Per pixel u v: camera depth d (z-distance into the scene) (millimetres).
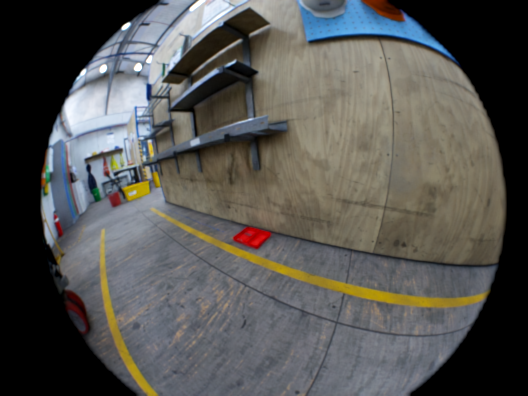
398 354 195
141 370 150
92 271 479
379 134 444
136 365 157
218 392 174
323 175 624
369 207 562
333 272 566
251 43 515
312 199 693
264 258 697
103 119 2773
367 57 335
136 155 2883
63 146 796
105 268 542
